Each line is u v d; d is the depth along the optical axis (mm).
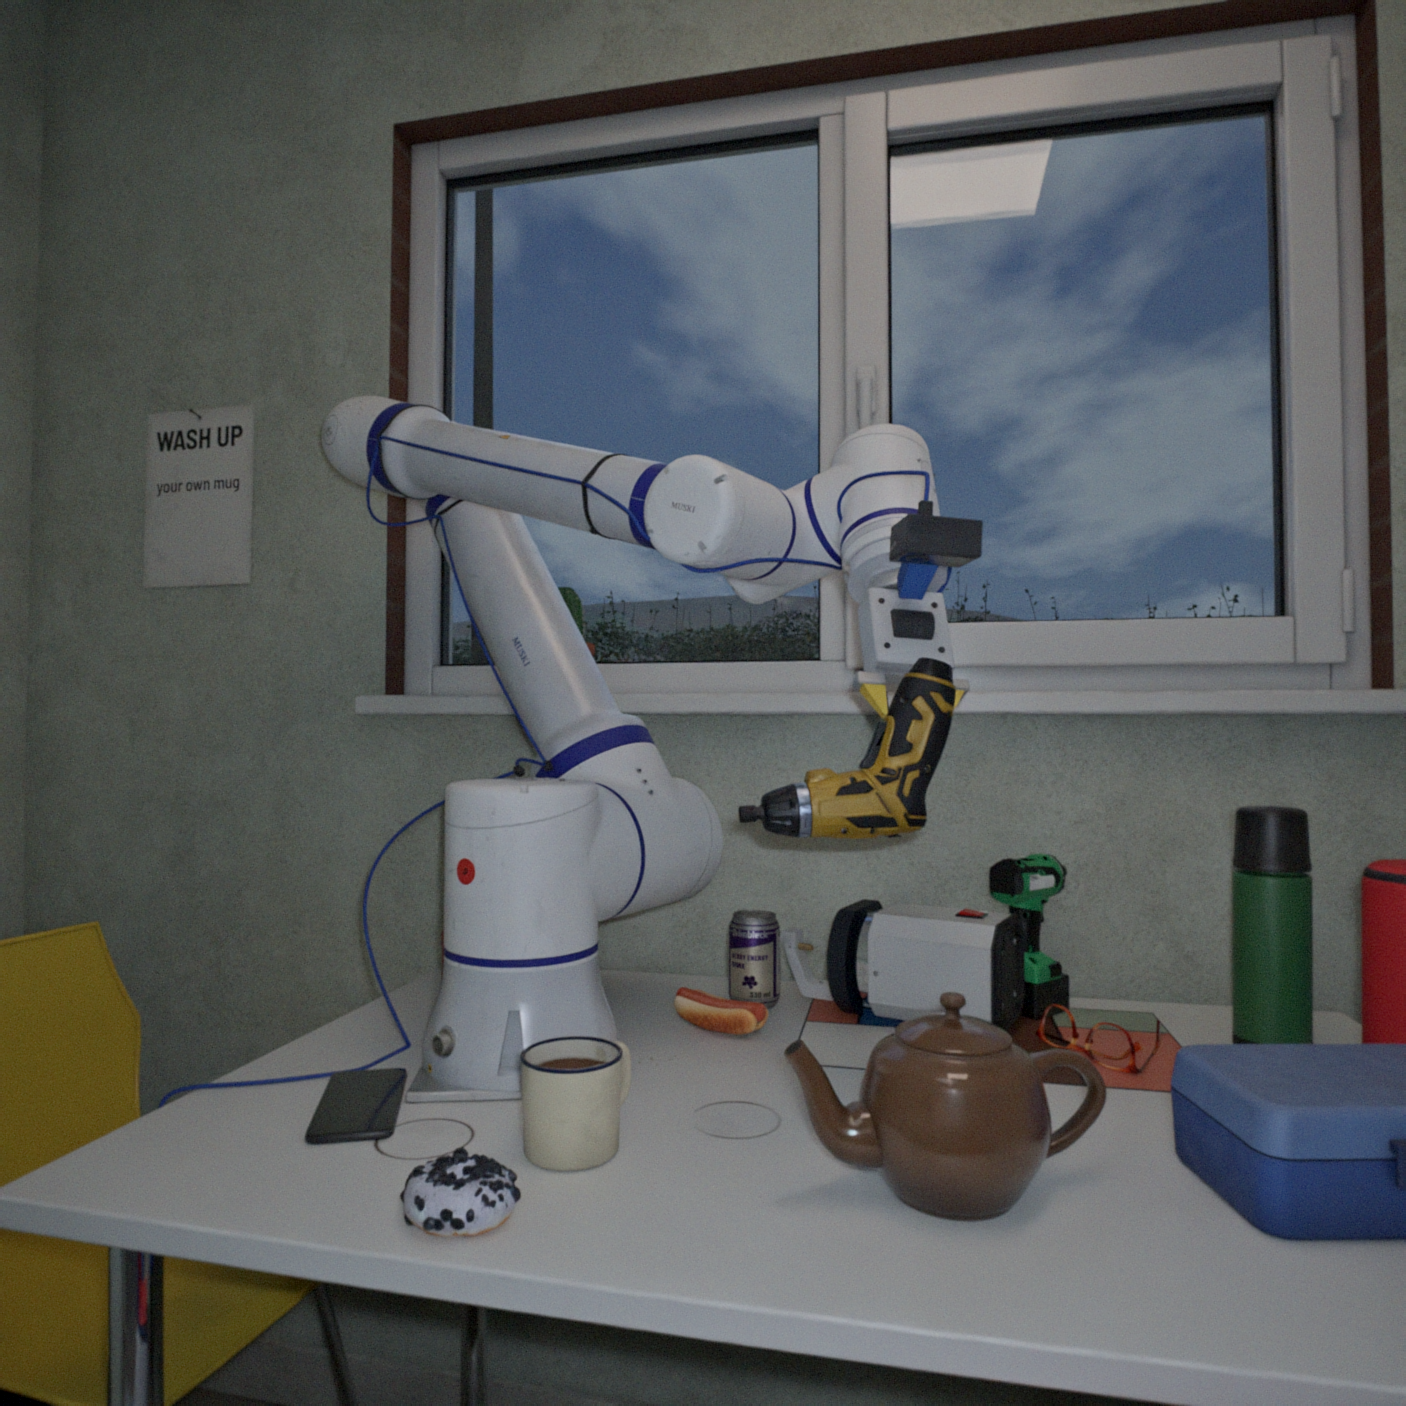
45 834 1619
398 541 1519
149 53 1608
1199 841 1217
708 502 845
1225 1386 506
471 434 1070
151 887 1568
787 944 1203
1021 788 1267
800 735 1335
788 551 938
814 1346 555
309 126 1533
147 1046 1564
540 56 1445
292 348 1531
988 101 1328
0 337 1582
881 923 1099
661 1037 1066
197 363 1571
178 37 1595
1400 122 1182
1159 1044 1037
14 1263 1086
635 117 1467
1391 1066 714
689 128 1447
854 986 1122
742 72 1381
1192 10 1249
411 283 1547
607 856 977
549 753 1116
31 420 1641
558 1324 1395
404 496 1275
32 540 1638
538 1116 741
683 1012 1104
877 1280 592
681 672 1431
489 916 906
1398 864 822
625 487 930
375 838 1478
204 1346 941
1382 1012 807
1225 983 1207
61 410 1631
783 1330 559
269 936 1516
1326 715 1188
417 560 1533
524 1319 1407
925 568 837
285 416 1530
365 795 1483
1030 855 1189
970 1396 1264
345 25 1523
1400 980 794
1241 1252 621
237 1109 855
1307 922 988
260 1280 1057
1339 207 1245
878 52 1338
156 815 1569
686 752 1370
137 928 1573
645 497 915
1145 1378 515
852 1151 680
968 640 1319
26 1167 1192
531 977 906
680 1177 730
